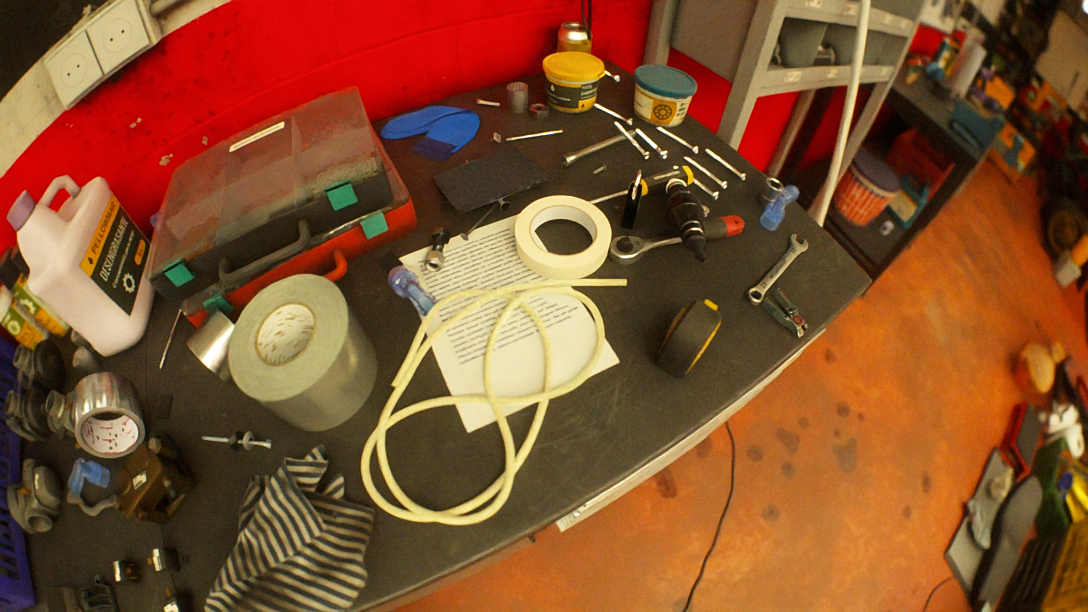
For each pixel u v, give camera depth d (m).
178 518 0.296
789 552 1.030
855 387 1.340
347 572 0.272
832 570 0.981
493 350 0.432
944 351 1.433
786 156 1.644
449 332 0.441
